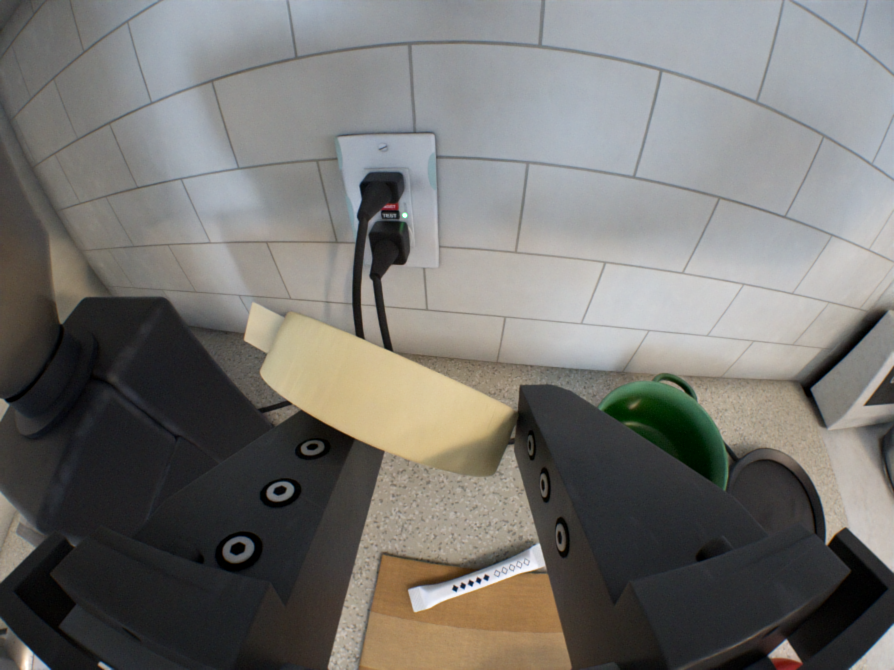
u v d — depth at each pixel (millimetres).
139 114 184
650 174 190
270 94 181
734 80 127
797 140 135
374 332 361
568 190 213
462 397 75
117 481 120
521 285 284
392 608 205
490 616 199
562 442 70
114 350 136
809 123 123
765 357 300
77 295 331
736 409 309
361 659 174
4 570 125
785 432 277
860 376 217
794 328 258
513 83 166
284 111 191
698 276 242
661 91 148
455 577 223
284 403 320
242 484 54
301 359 75
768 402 309
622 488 53
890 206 126
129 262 330
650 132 169
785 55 100
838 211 155
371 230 233
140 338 148
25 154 195
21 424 92
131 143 204
